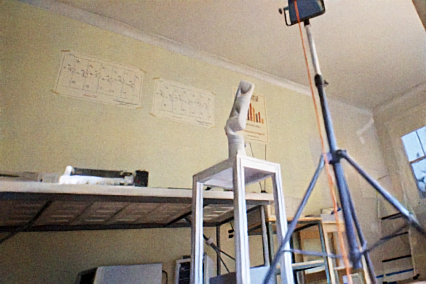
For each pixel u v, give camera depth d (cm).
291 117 410.4
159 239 242.6
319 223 295.6
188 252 252.1
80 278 178.9
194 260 159.9
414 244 446.9
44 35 255.5
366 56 412.4
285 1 310.9
